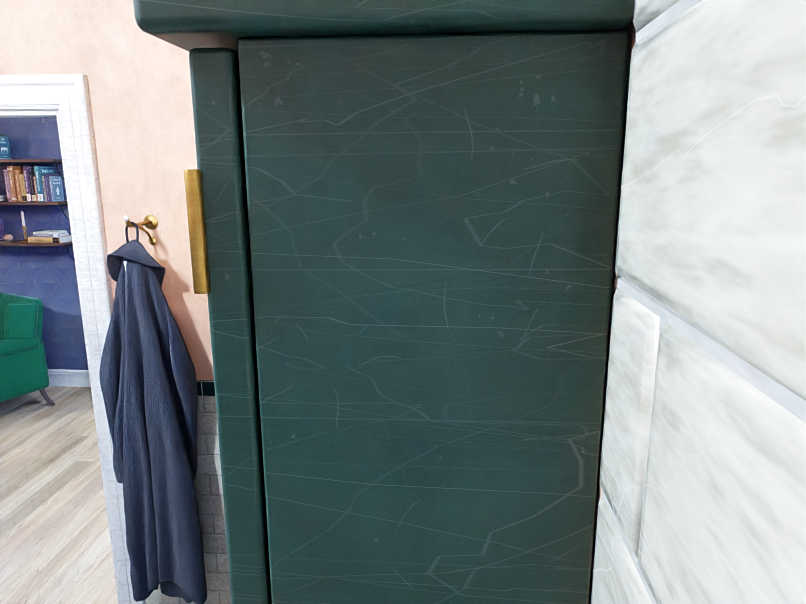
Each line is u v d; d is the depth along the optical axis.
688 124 0.138
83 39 1.790
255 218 0.237
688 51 0.139
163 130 1.832
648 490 0.163
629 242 0.182
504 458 0.251
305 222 0.236
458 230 0.232
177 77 1.794
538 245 0.231
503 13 0.203
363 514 0.262
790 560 0.096
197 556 1.973
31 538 3.126
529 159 0.224
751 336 0.109
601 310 0.235
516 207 0.228
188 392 1.876
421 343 0.243
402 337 0.243
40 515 3.333
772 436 0.101
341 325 0.244
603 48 0.214
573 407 0.244
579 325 0.237
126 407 1.855
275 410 0.254
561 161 0.223
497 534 0.259
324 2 0.206
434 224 0.232
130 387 1.838
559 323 0.237
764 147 0.105
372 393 0.249
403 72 0.221
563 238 0.230
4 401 4.968
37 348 4.683
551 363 0.241
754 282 0.108
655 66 0.161
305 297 0.242
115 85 1.813
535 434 0.248
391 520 0.262
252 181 0.234
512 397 0.245
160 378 1.829
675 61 0.147
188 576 1.978
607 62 0.215
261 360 0.250
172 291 1.944
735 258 0.115
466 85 0.220
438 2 0.203
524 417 0.247
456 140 0.225
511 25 0.208
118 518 2.121
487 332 0.240
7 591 2.735
